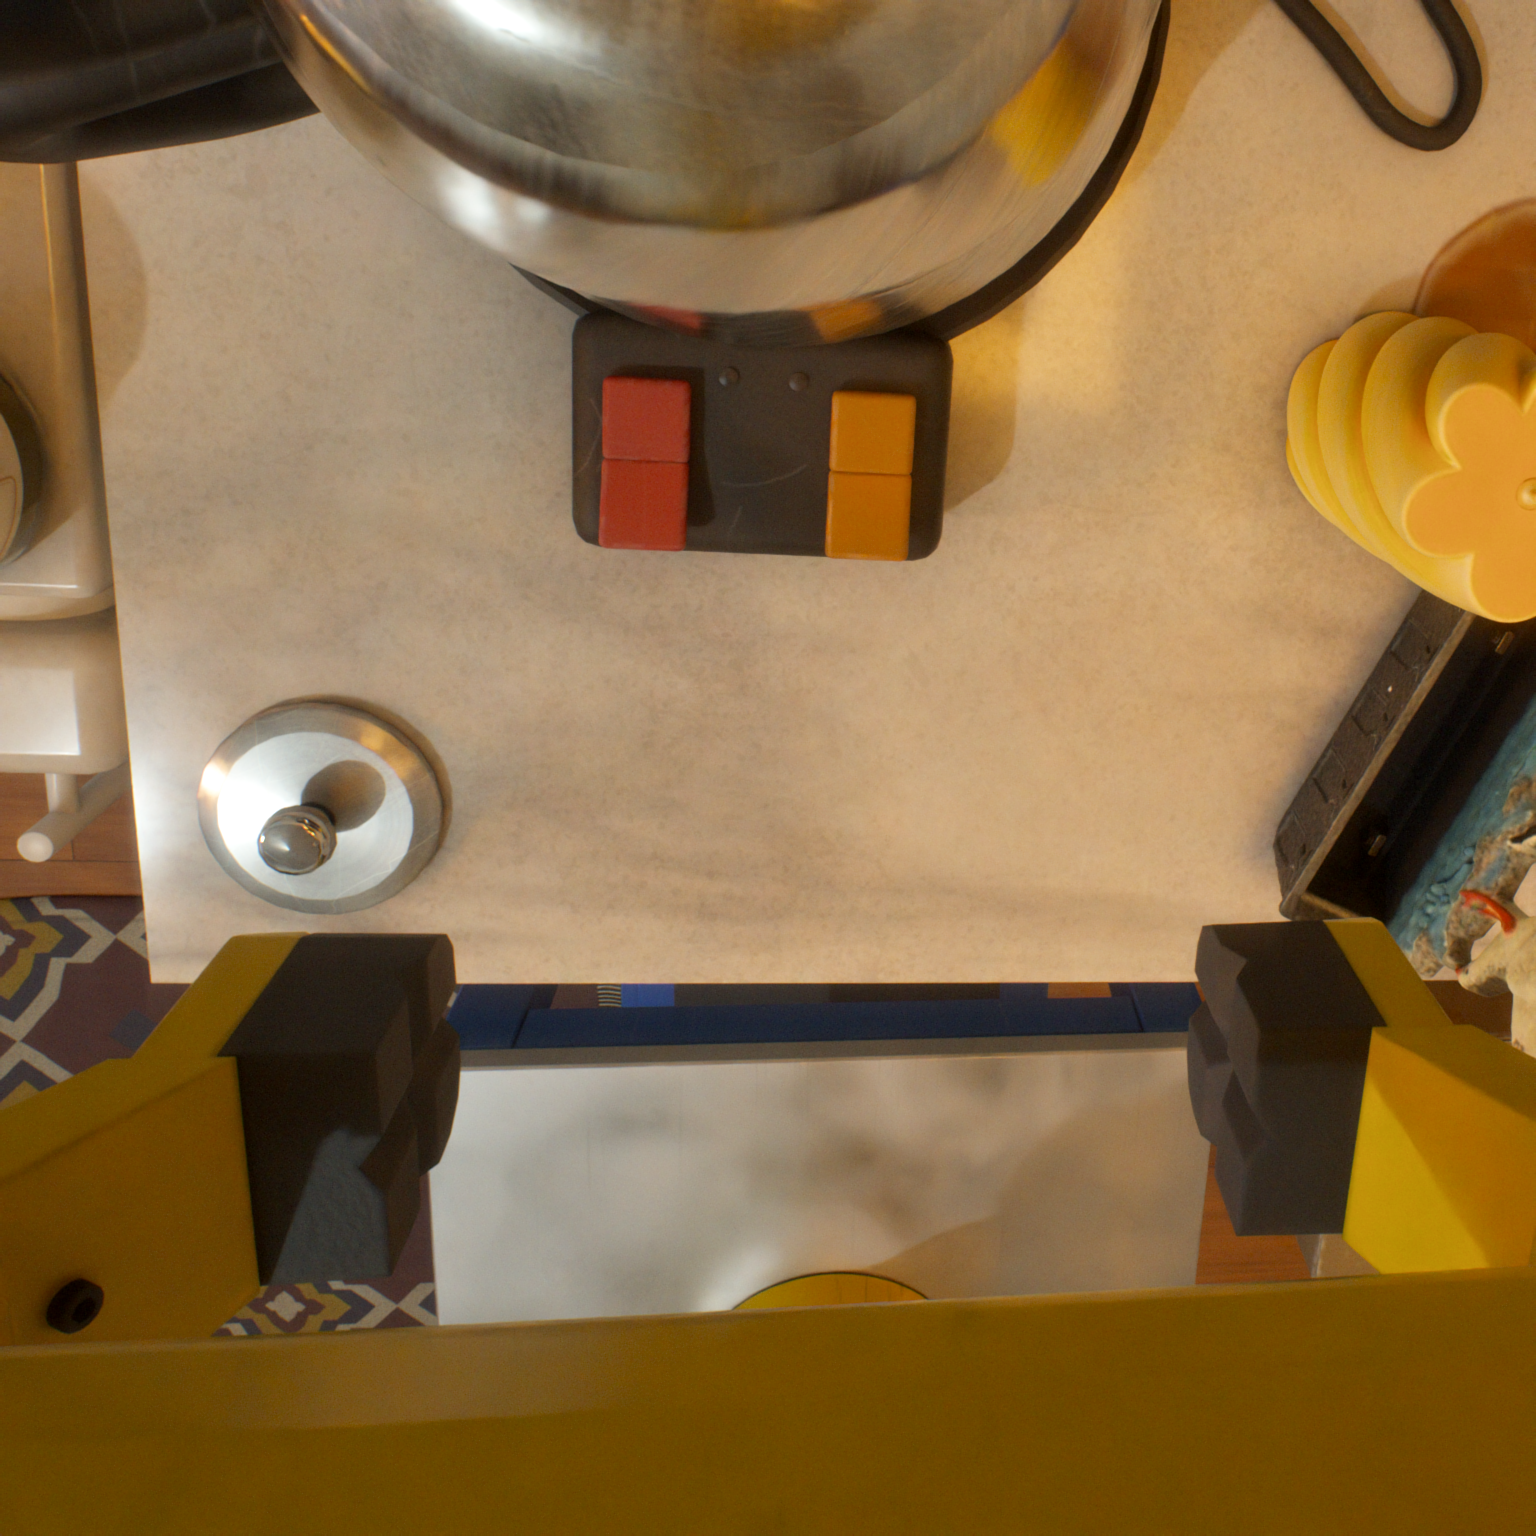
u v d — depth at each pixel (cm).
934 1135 68.4
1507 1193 8.9
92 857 131.4
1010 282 37.7
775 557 41.8
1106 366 41.7
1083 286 41.0
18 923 131.3
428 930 43.2
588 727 42.3
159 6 19.7
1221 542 43.7
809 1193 68.2
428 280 38.3
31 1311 7.5
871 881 45.0
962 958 46.2
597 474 36.7
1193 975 47.7
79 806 50.2
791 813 44.0
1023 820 45.2
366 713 41.0
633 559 41.2
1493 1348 5.9
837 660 42.9
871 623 42.7
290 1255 9.0
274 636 40.2
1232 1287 6.3
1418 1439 5.4
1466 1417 5.6
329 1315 147.5
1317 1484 5.2
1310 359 42.0
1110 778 45.3
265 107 30.1
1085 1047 68.7
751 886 44.4
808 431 37.2
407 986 9.7
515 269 35.7
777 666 42.7
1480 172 41.8
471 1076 63.9
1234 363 42.3
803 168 16.5
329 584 40.1
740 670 42.5
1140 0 19.2
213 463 38.7
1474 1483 5.3
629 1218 67.1
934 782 44.4
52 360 41.2
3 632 43.9
